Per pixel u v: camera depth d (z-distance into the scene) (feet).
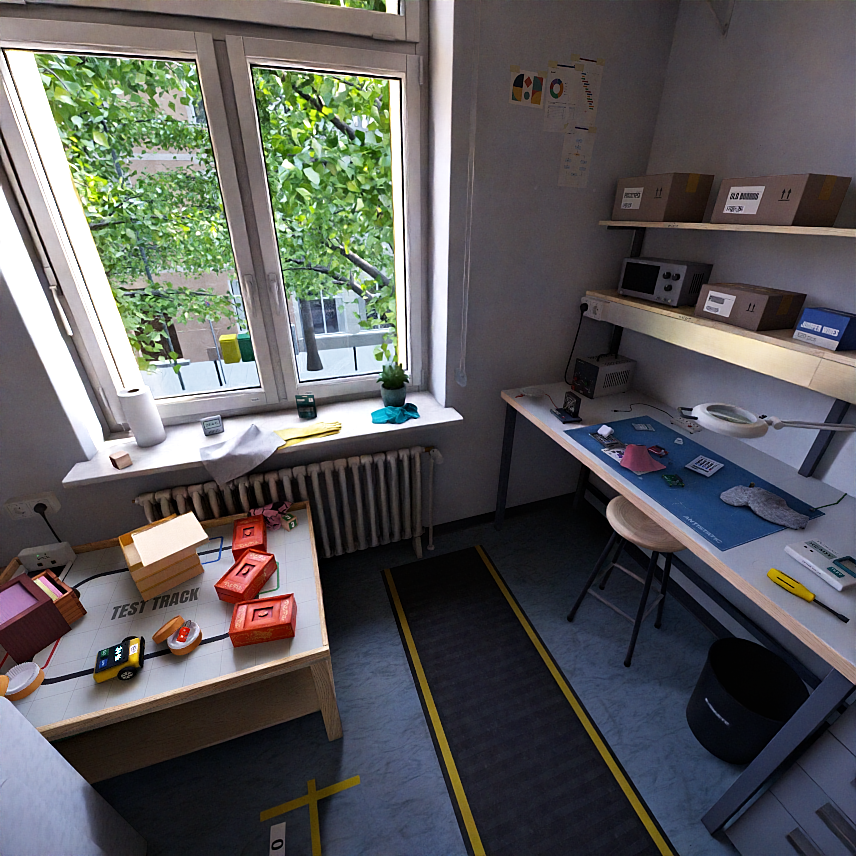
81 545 4.950
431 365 6.736
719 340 4.324
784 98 4.022
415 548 7.194
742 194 3.905
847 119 3.591
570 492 8.452
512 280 5.823
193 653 3.830
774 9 3.950
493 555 7.240
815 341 3.609
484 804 4.101
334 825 3.960
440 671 5.356
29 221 4.353
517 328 6.217
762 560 3.269
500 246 5.532
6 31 3.645
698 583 5.785
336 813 4.045
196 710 4.505
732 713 4.070
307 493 5.988
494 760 4.451
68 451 4.892
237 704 4.572
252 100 4.517
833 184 3.491
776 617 2.894
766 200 3.713
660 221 4.788
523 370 6.617
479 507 7.746
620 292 5.699
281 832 3.902
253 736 4.664
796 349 3.644
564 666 5.430
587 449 4.844
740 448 4.878
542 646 5.672
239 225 5.018
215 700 4.606
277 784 4.256
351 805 4.105
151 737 4.251
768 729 3.894
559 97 4.897
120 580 4.596
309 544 5.142
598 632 5.879
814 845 2.979
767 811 3.326
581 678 5.283
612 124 5.264
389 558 7.173
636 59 4.984
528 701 5.015
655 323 5.073
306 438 5.539
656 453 4.697
